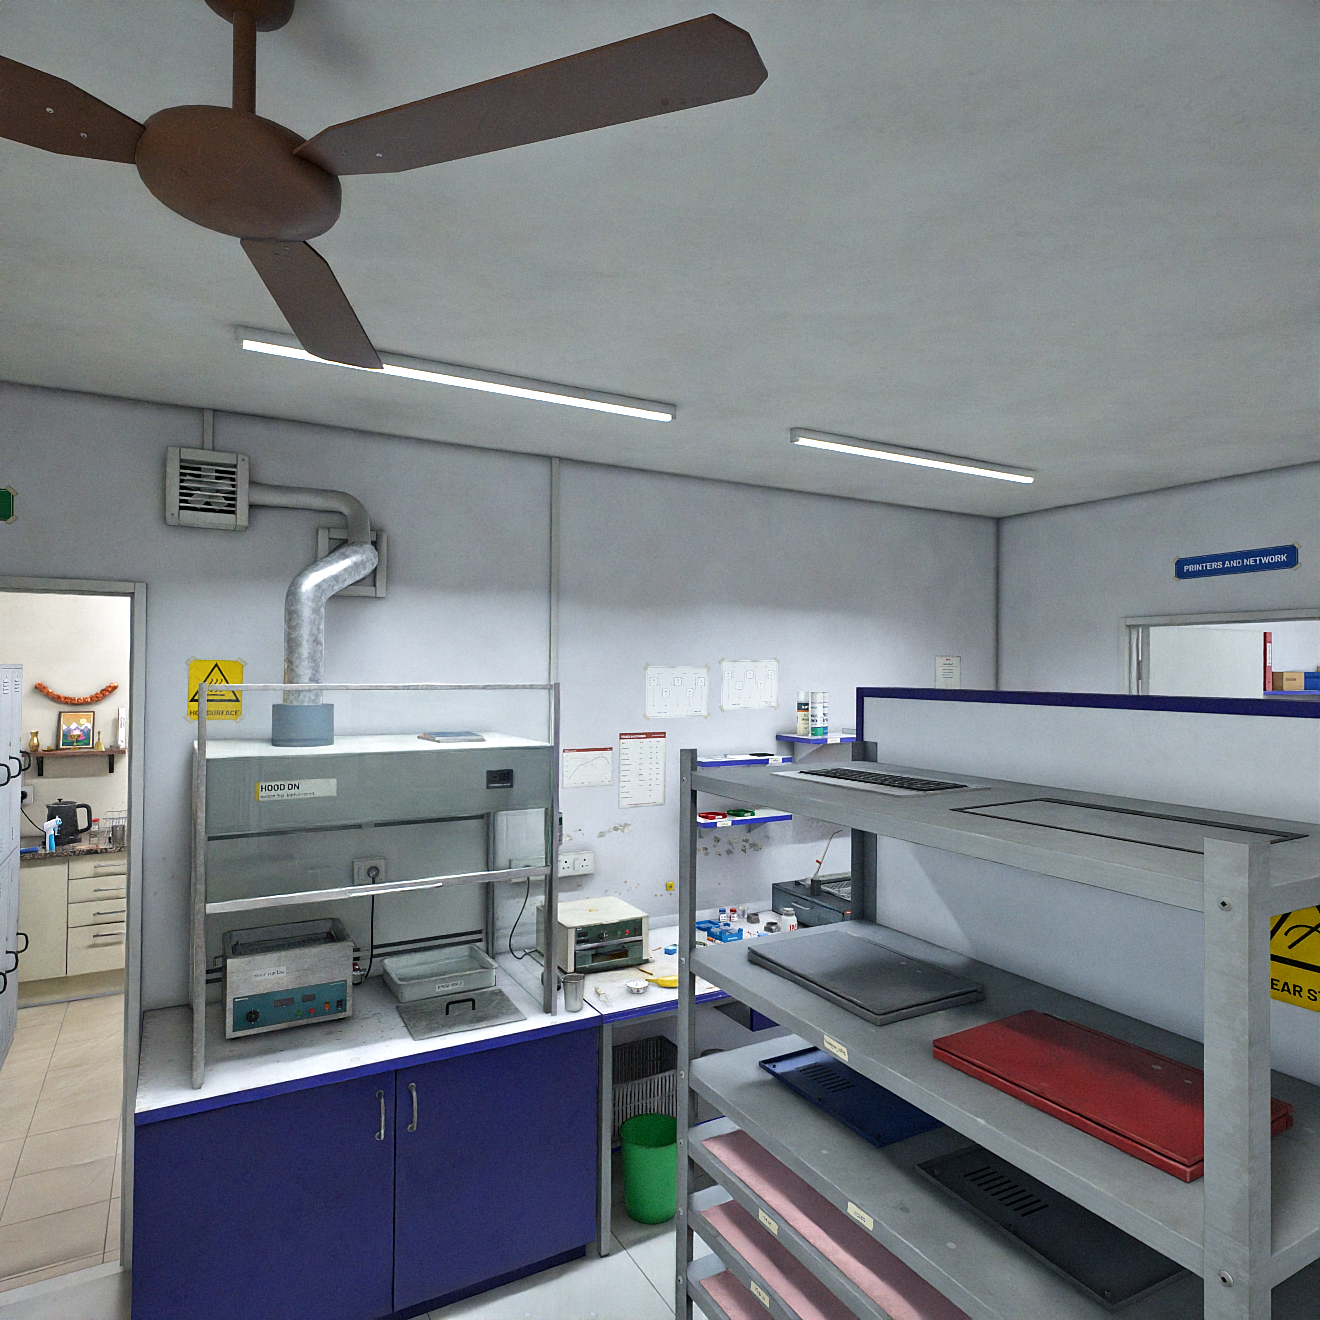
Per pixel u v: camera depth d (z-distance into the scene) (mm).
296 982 2469
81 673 5029
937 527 4259
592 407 2483
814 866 3871
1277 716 1106
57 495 2504
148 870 2611
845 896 3399
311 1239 2215
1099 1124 934
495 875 2503
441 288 1815
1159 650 3898
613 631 3382
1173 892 785
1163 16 1049
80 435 2531
